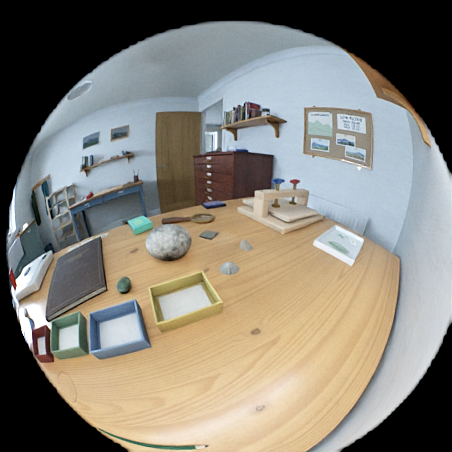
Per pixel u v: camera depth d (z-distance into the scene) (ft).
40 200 3.020
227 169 4.041
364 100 1.217
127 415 0.202
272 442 0.184
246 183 4.269
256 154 3.916
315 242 1.305
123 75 1.521
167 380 0.419
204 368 0.494
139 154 6.623
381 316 0.601
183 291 0.842
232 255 1.180
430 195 0.411
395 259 1.120
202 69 2.975
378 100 0.868
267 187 4.771
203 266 1.063
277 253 1.212
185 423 0.260
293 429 0.226
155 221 1.747
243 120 3.861
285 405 0.337
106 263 1.020
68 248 1.183
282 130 3.640
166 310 0.719
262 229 1.570
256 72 2.923
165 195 8.368
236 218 1.802
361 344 0.496
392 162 1.558
